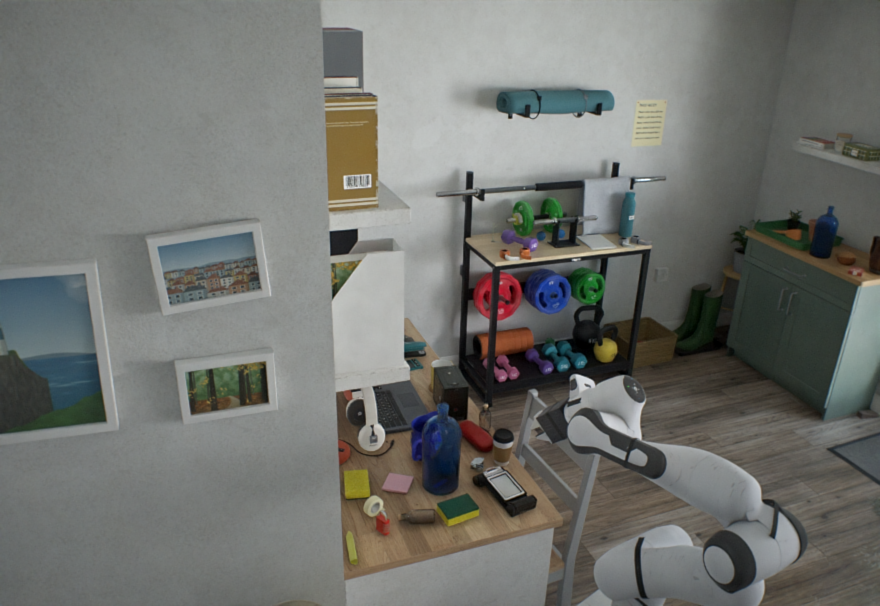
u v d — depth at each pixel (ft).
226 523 4.725
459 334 13.933
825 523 10.332
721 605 4.475
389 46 11.313
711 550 4.225
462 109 12.162
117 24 3.390
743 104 14.228
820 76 13.433
